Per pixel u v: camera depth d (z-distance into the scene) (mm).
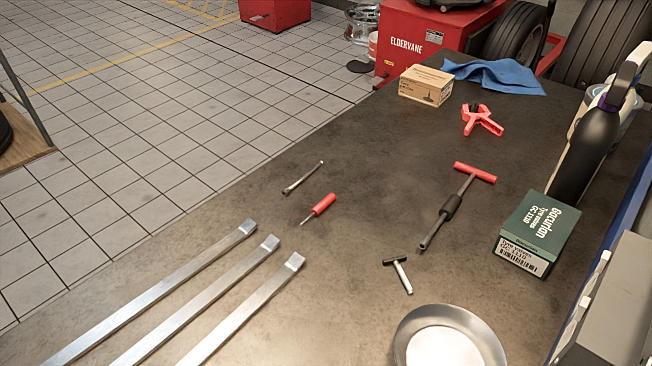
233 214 800
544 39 2193
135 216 2029
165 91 2938
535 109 1077
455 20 2331
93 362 585
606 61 1218
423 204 818
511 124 1026
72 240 1916
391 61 2702
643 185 710
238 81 3043
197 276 693
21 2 4332
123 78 3084
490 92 1143
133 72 3154
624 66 664
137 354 585
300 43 3539
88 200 2114
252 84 3009
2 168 2260
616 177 876
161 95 2896
